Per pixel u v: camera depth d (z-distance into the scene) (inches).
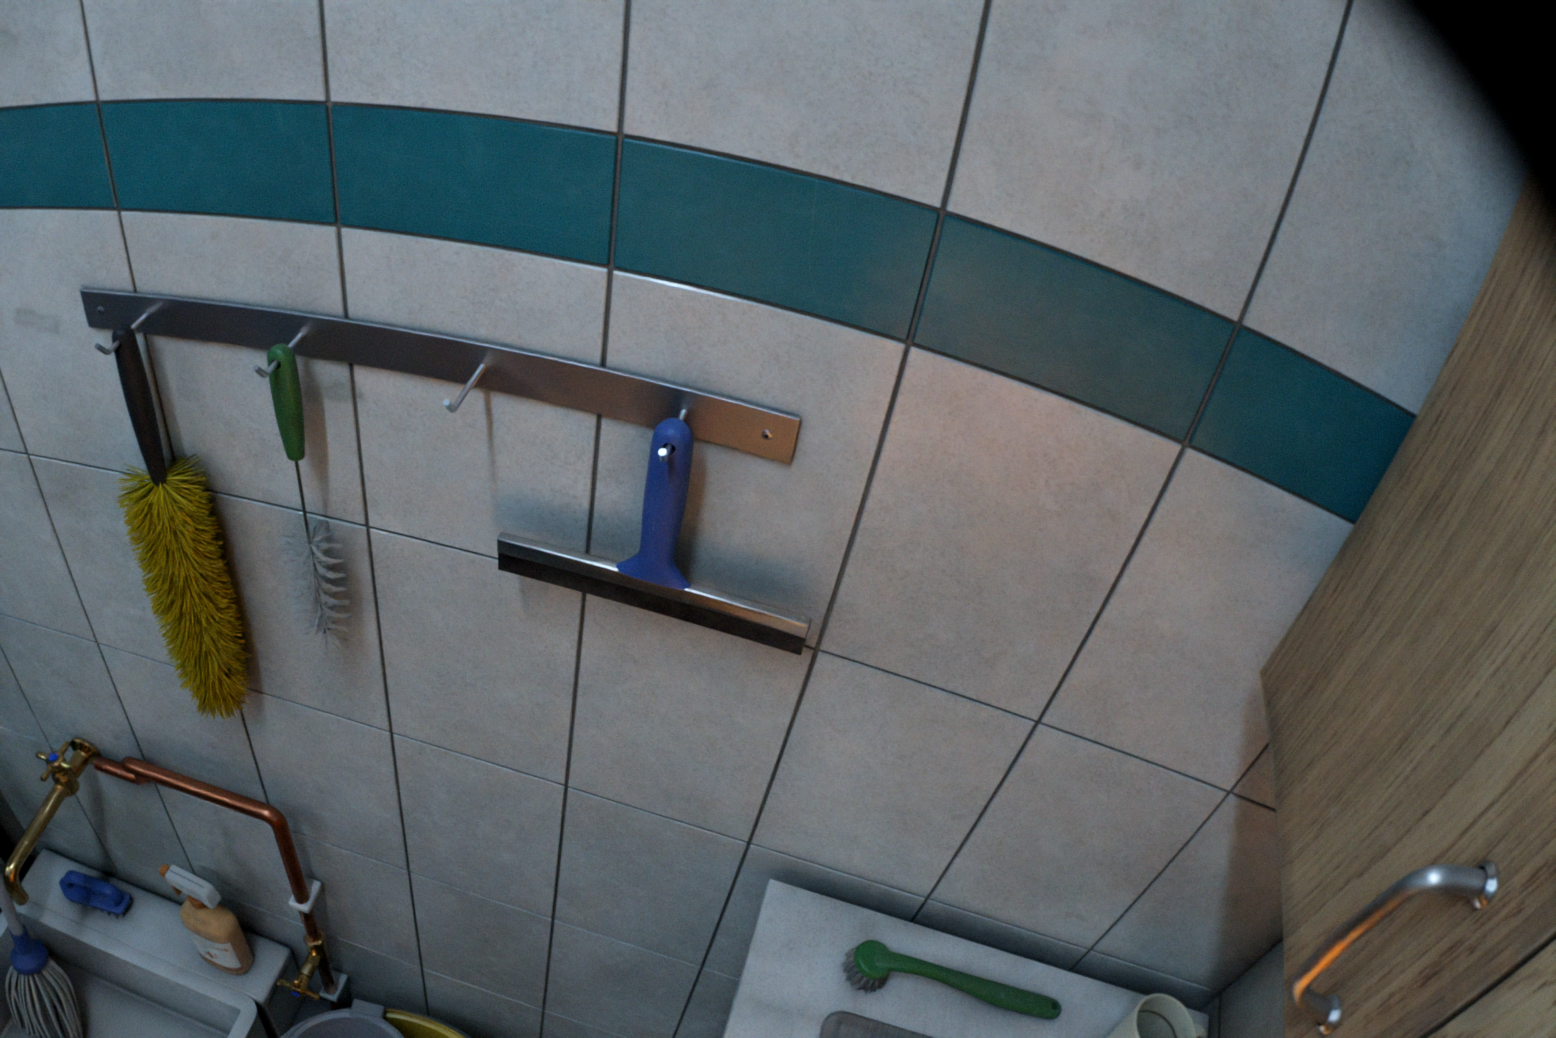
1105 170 18.26
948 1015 40.05
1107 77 16.46
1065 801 34.64
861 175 21.11
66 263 31.22
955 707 33.46
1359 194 15.15
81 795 65.22
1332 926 17.03
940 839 38.93
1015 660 30.86
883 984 40.89
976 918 41.92
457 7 20.82
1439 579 14.91
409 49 22.14
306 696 46.92
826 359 25.59
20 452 40.32
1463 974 12.05
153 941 71.27
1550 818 10.46
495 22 20.92
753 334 25.84
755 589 32.95
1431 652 15.00
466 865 53.69
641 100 21.55
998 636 30.43
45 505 42.59
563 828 48.04
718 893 47.47
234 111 24.95
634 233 24.68
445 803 49.76
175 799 60.24
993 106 18.32
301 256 28.54
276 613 42.90
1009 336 22.82
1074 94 17.17
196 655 41.87
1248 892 34.00
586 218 24.79
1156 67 15.68
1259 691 27.29
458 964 63.74
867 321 24.23
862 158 20.75
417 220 26.42
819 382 26.23
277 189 26.81
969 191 20.27
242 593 42.63
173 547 38.02
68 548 44.41
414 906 59.83
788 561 31.54
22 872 80.53
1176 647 27.66
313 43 22.61
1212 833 32.64
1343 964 16.19
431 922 60.43
